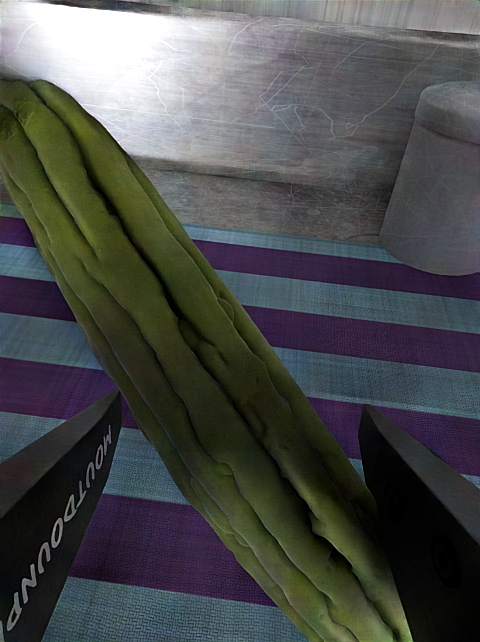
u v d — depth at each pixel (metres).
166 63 0.301
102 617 0.137
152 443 0.100
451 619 0.075
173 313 0.096
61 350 0.210
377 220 0.314
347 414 0.194
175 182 0.336
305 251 0.278
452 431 0.191
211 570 0.147
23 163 0.102
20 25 0.296
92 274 0.096
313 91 0.303
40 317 0.224
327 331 0.229
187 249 0.106
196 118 0.325
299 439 0.093
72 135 0.107
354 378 0.208
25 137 0.106
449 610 0.076
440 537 0.078
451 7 0.297
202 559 0.150
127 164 0.114
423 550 0.083
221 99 0.314
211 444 0.091
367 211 0.322
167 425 0.094
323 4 0.303
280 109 0.314
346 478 0.099
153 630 0.135
